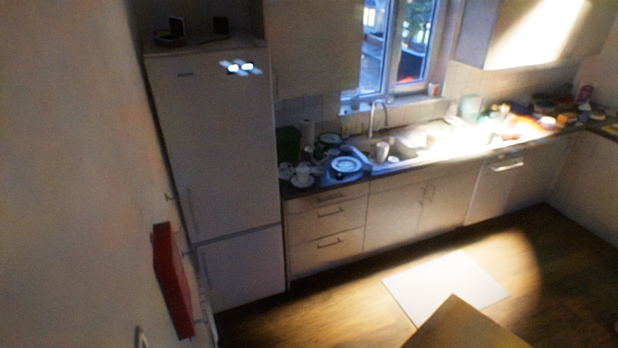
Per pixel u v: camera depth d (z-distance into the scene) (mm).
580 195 3029
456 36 2652
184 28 1573
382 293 2526
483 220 3206
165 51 1515
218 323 2330
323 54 1987
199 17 1947
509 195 3025
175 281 856
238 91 1629
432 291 2533
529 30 2467
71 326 334
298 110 2467
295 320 2344
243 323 2328
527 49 2553
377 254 2854
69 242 371
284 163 2285
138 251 696
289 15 1809
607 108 3163
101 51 749
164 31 1702
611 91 3144
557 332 2256
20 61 345
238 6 1992
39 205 321
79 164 455
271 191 1998
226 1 1956
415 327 2294
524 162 2855
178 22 1591
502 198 2986
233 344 2203
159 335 726
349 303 2455
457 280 2616
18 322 252
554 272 2679
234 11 1997
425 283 2594
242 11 2013
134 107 1065
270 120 1767
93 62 654
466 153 2472
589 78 3291
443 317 1771
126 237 622
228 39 1721
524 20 2404
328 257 2547
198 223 1924
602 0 2581
